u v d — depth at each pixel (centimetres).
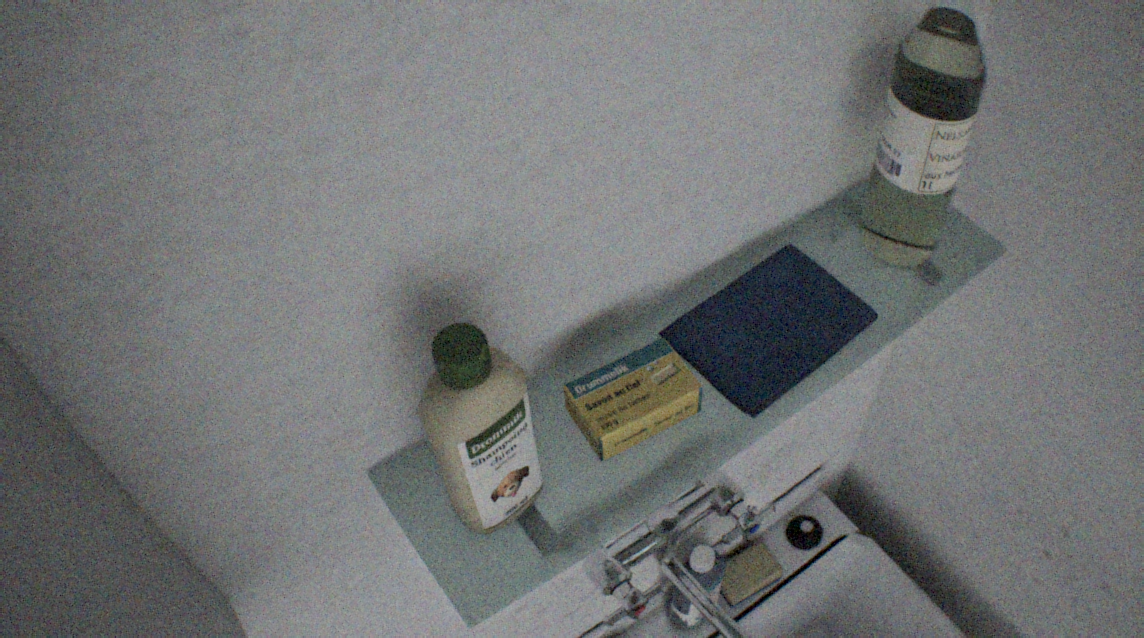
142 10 33.1
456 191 51.8
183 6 34.2
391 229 50.6
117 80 34.4
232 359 49.2
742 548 129.3
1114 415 85.4
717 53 57.6
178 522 54.7
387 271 52.5
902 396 120.5
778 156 70.0
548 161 54.8
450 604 86.7
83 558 33.6
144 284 42.1
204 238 42.8
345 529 67.0
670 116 58.9
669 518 88.9
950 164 63.4
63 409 43.1
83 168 35.9
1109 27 64.9
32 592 25.4
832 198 80.0
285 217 45.3
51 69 31.9
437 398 49.2
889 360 119.4
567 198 58.1
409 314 56.1
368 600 76.4
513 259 58.8
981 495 113.8
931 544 130.5
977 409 107.0
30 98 32.0
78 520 36.0
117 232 39.2
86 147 35.3
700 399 63.9
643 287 70.3
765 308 70.6
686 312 70.6
